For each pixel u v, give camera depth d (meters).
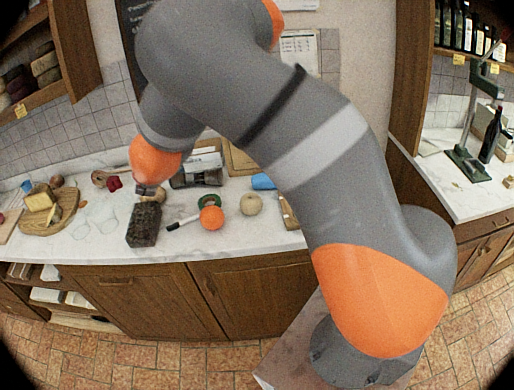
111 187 1.014
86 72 0.806
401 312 0.238
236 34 0.237
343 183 0.259
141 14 0.785
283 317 1.103
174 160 0.591
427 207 0.960
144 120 0.413
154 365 1.239
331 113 0.256
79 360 1.193
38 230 0.839
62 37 0.610
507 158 0.916
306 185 0.275
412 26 0.768
